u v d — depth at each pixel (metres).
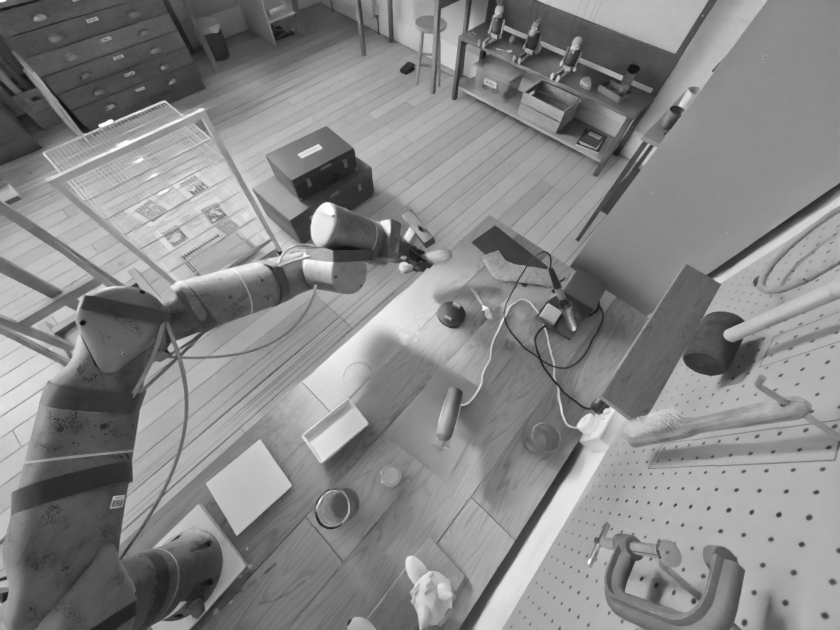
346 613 0.685
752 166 0.713
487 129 2.934
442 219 2.414
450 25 3.120
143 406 1.730
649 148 2.132
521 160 2.751
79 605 0.361
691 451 0.455
